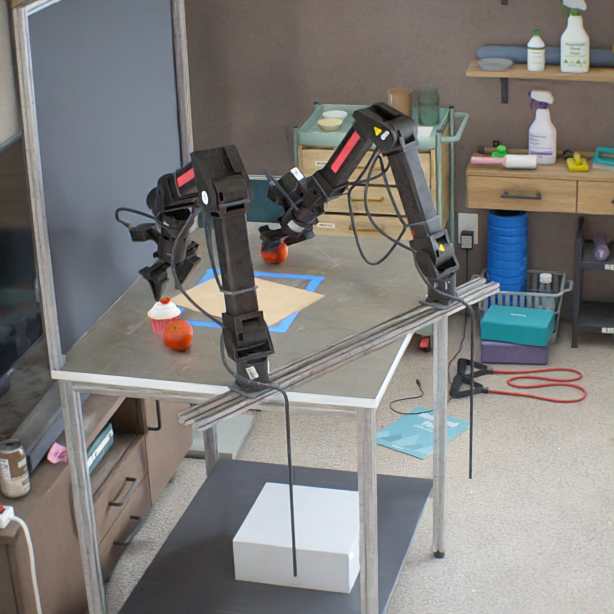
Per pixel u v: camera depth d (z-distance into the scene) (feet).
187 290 10.596
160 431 12.817
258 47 16.598
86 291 9.934
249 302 8.737
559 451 14.027
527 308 16.079
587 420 14.599
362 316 10.060
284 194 10.537
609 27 15.529
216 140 17.182
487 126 16.323
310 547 10.601
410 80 16.326
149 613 10.481
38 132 9.000
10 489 10.149
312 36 16.393
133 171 10.617
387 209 15.544
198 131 17.190
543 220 16.603
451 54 16.090
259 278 10.792
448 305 9.957
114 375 9.326
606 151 15.663
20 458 10.096
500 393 15.231
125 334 9.929
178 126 11.473
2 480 10.147
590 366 15.770
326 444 14.379
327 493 11.325
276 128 16.942
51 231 9.306
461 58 16.081
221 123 17.081
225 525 11.611
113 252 10.358
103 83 9.942
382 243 11.377
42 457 10.703
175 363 9.463
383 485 12.112
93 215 9.957
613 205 15.570
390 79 16.378
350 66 16.429
